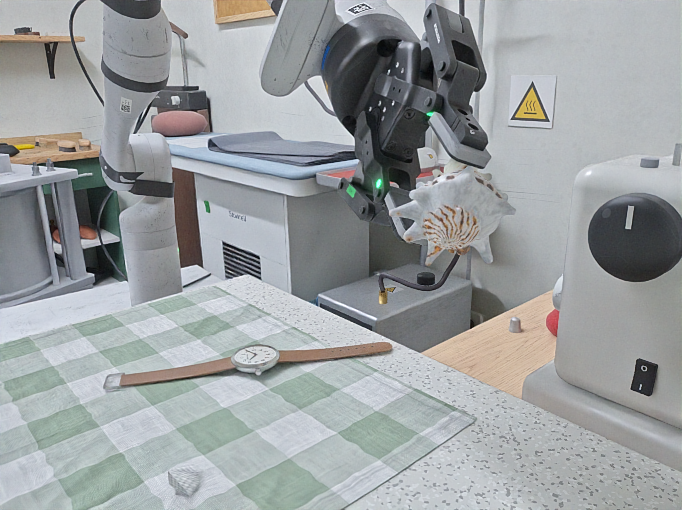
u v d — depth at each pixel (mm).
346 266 1706
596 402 528
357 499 322
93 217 3099
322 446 368
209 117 2575
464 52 314
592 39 1238
